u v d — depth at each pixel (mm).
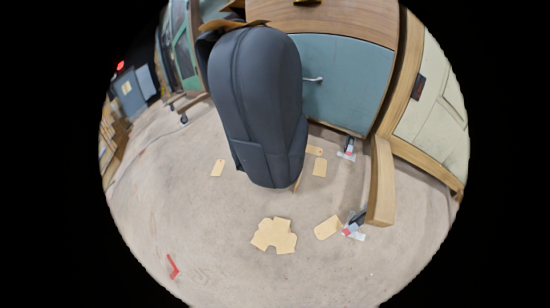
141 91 1734
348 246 219
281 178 293
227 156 484
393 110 248
